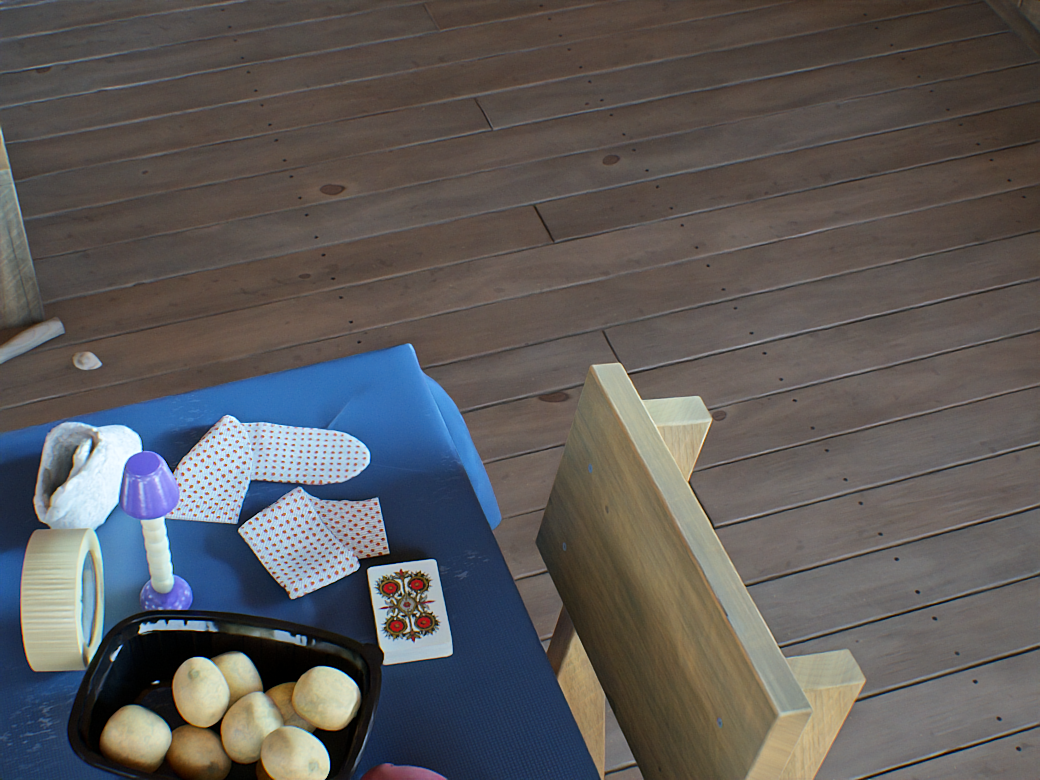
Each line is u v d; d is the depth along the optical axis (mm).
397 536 1490
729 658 1310
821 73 3331
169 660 1370
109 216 2989
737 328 2819
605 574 1502
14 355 2726
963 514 2546
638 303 2857
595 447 1502
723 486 2576
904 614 2415
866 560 2482
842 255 2953
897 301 2873
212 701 1286
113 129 3163
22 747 1335
